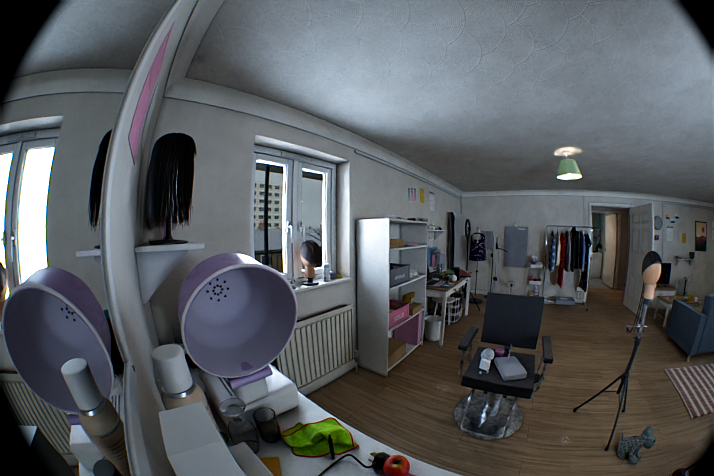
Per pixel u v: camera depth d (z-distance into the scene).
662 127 0.553
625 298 2.590
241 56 0.771
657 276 0.599
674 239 1.726
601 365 1.396
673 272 1.741
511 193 4.223
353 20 0.652
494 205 4.494
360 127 1.818
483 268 4.721
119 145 0.175
